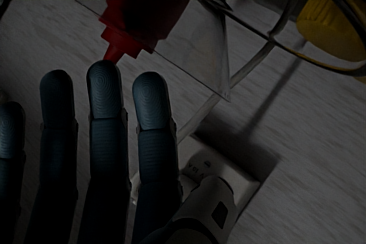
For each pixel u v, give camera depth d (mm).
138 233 139
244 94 384
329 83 349
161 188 153
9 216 142
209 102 279
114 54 297
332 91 347
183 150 366
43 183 157
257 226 357
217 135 389
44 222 142
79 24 493
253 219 360
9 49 547
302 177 347
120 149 165
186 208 120
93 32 480
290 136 358
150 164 157
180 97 413
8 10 566
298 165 350
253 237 357
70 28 498
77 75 479
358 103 335
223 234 117
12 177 147
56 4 519
